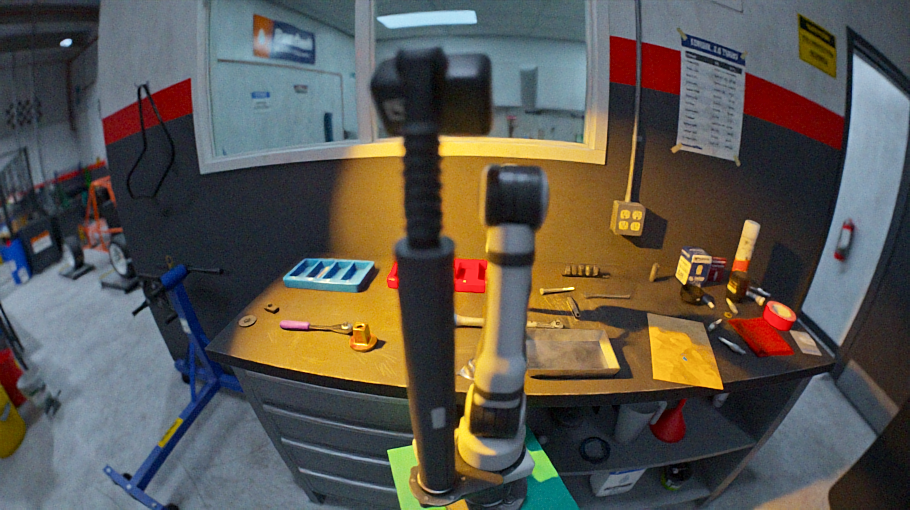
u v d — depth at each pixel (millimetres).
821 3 498
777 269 1051
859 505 421
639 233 1037
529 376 654
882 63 465
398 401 689
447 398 332
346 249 1249
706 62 786
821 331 1717
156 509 751
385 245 1224
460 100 245
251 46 2162
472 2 2910
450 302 286
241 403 1576
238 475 1158
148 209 1288
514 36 4363
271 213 1219
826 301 1696
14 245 2421
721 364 618
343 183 1139
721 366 612
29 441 759
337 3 2652
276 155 1108
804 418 1144
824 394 1231
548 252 1165
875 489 375
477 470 460
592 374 635
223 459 1218
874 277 1022
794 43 639
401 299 284
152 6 822
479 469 461
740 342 677
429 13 3274
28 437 776
